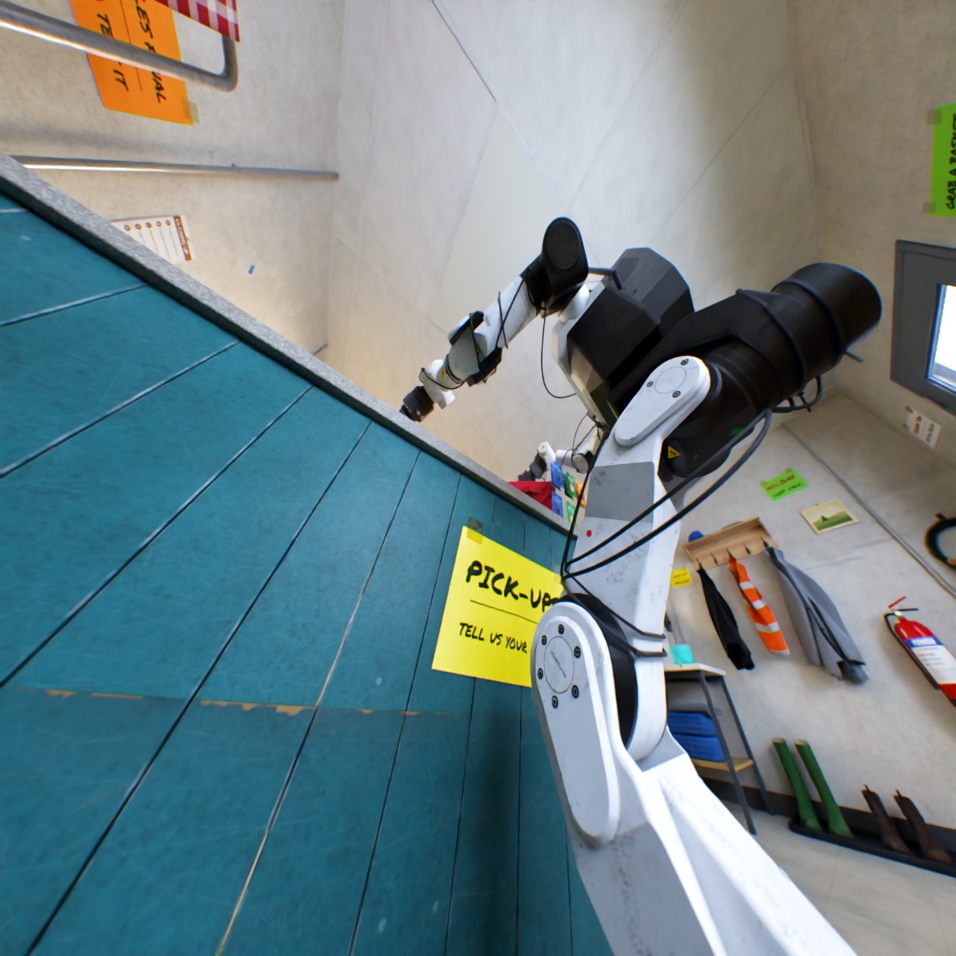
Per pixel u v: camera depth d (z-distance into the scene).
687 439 0.304
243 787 0.225
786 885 0.163
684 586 2.668
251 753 0.236
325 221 1.492
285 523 0.335
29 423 0.230
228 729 0.233
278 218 1.180
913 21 0.747
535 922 0.322
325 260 1.649
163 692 0.219
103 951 0.159
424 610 0.410
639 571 0.266
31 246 0.280
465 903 0.288
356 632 0.336
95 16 0.523
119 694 0.204
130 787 0.190
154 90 0.648
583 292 0.521
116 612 0.220
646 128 1.232
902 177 0.986
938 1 0.689
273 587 0.299
